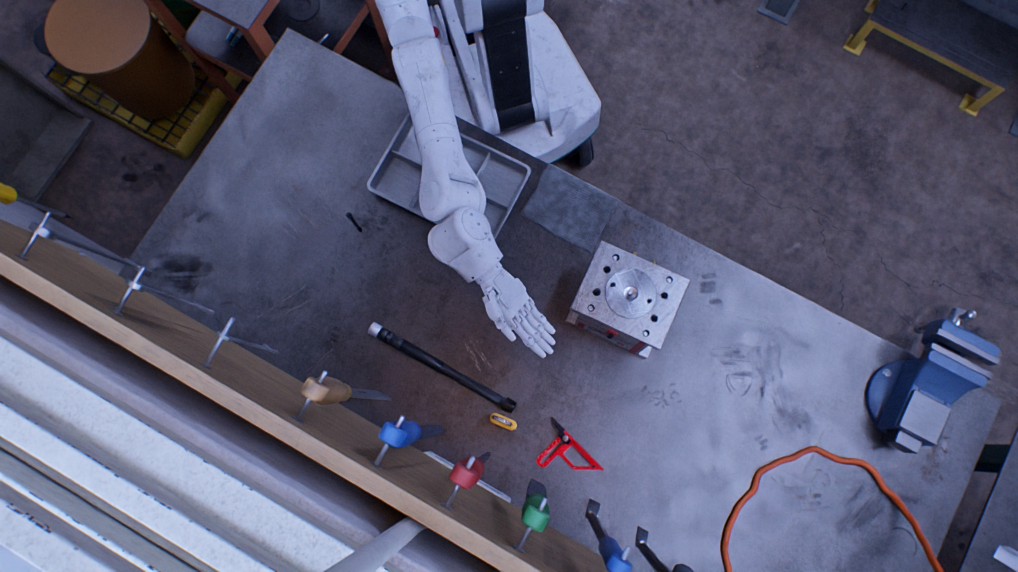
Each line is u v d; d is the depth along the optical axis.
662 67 2.618
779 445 1.515
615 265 1.420
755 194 2.519
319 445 0.666
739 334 1.563
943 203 2.510
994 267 2.463
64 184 2.535
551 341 1.332
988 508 1.488
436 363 1.526
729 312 1.572
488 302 1.246
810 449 1.500
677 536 1.479
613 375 1.546
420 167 1.624
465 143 1.638
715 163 2.542
